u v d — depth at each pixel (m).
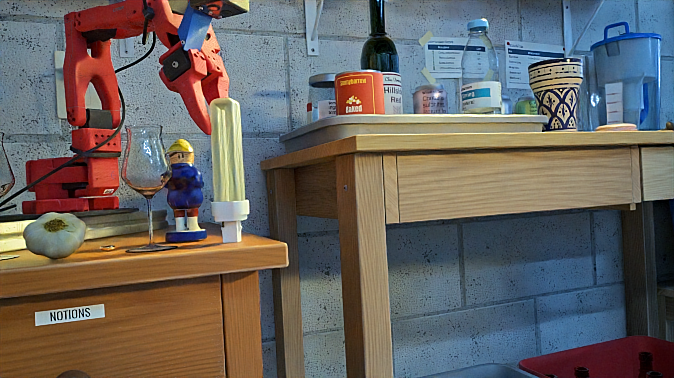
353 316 0.654
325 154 0.688
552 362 1.186
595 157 0.772
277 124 1.038
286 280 0.969
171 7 0.577
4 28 0.867
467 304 1.199
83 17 0.630
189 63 0.540
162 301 0.501
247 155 1.014
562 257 1.306
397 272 1.134
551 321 1.290
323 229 1.070
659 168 0.820
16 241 0.571
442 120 0.768
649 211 1.326
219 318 0.521
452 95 1.191
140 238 0.665
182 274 0.475
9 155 0.867
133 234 0.745
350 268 0.655
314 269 1.063
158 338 0.500
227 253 0.490
